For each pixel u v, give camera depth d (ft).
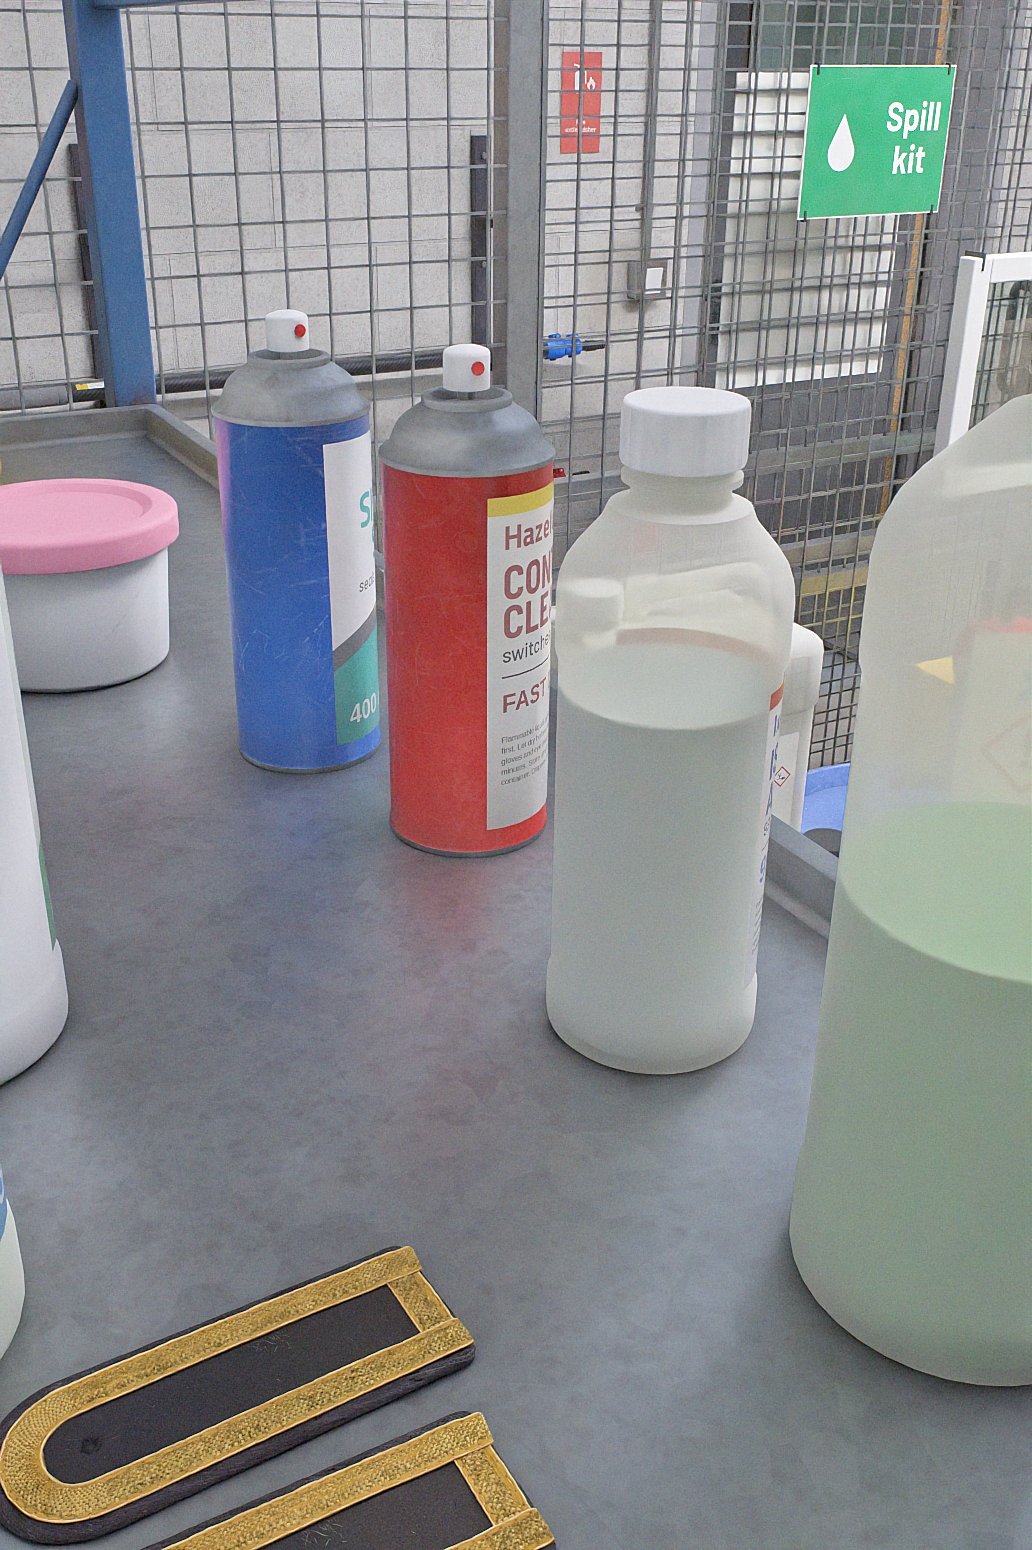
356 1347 1.179
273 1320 1.200
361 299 10.401
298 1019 1.590
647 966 1.448
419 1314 1.207
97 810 2.021
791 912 1.793
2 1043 1.462
